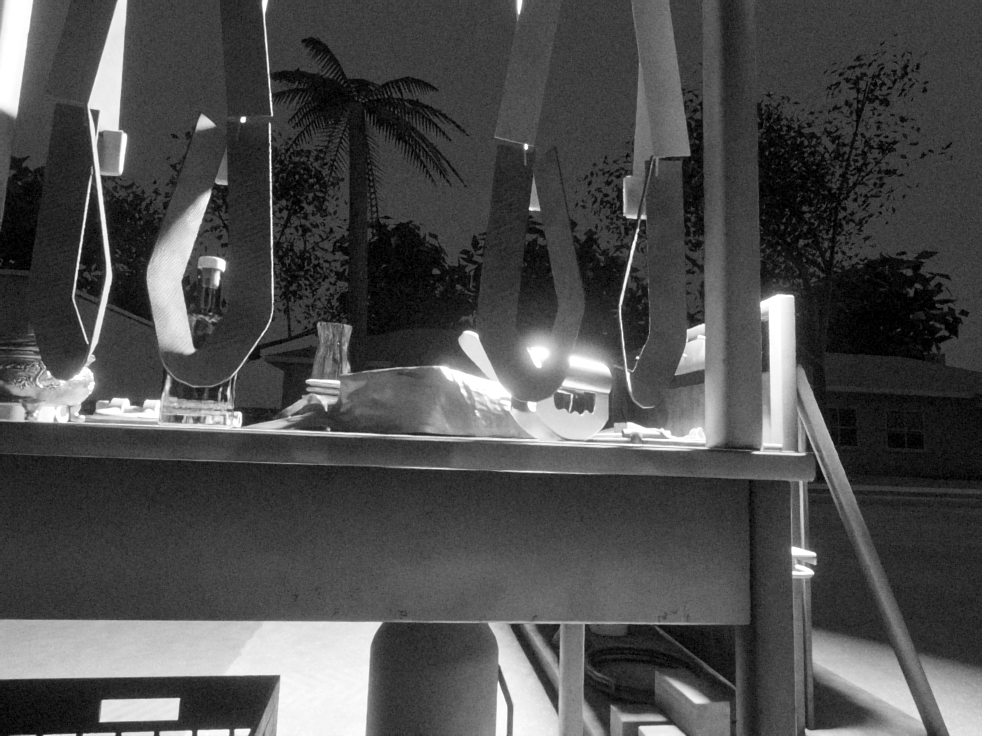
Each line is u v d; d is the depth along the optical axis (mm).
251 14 623
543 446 520
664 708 1498
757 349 552
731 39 587
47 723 855
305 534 513
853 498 1641
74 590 488
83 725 862
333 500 519
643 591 540
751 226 566
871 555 1628
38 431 476
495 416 759
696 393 2267
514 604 526
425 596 518
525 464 516
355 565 515
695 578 547
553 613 529
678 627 2314
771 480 562
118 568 494
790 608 549
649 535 547
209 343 604
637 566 542
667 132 662
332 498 519
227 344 607
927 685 1604
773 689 538
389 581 516
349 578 513
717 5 595
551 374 620
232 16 620
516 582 528
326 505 518
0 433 472
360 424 716
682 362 2263
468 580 524
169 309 576
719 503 557
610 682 1787
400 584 517
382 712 834
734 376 547
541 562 533
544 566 533
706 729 1361
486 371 1077
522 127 644
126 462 504
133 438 483
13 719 850
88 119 562
